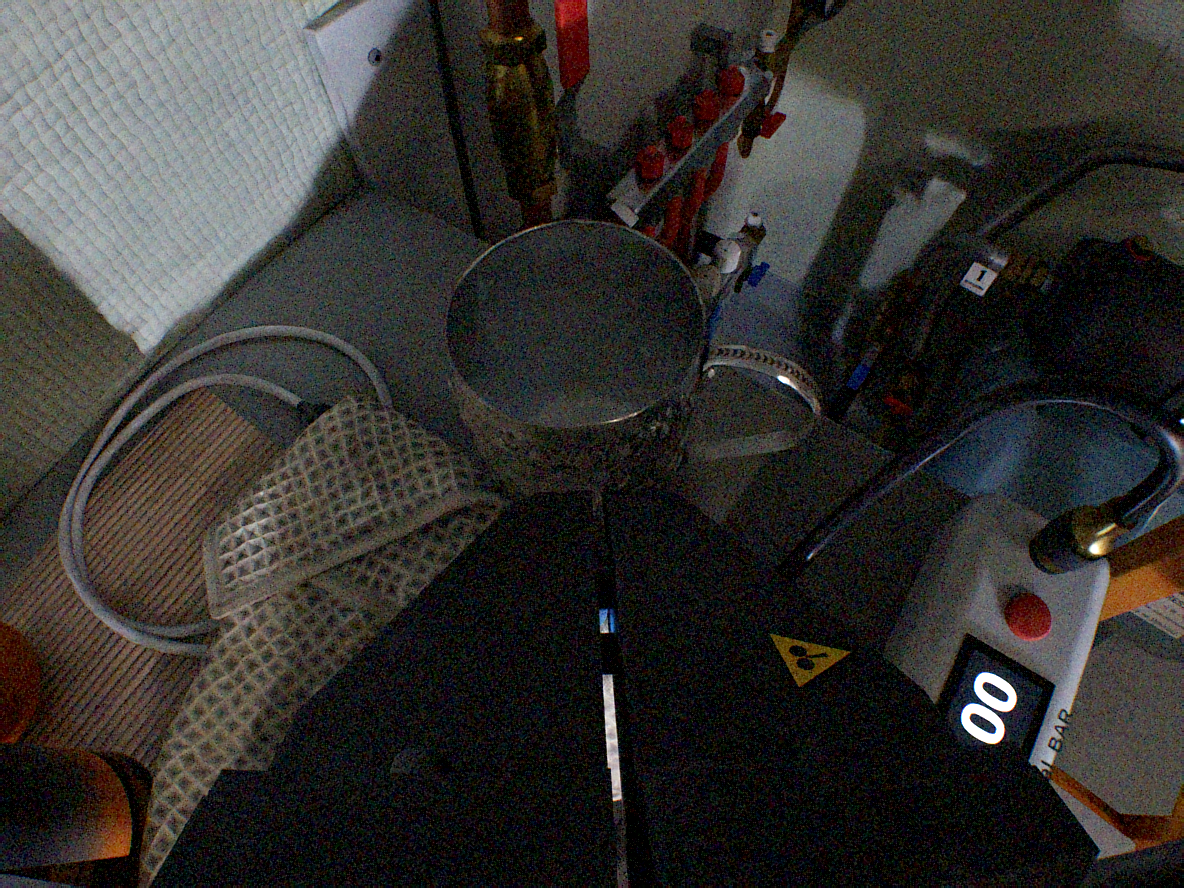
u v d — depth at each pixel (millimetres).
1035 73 735
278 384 305
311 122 325
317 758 59
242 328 324
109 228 261
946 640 191
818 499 265
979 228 961
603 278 234
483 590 88
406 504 242
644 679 70
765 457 276
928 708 63
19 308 241
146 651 239
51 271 247
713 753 59
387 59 329
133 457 284
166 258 293
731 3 643
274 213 336
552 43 438
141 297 292
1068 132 763
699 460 238
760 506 265
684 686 68
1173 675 988
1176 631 752
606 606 100
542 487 203
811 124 1007
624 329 256
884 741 59
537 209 410
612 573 97
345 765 58
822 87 944
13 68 195
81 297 264
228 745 211
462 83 387
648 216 547
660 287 222
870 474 269
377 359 309
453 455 251
